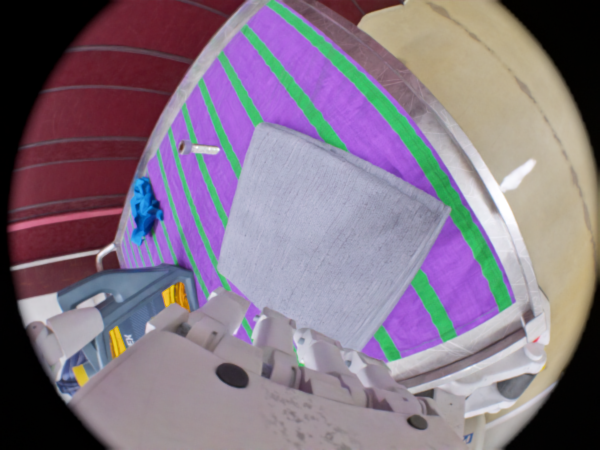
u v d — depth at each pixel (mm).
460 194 177
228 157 315
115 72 571
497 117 722
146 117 886
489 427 704
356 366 85
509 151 720
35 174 557
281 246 257
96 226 1318
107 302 286
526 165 679
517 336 140
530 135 638
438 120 173
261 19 263
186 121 368
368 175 196
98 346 227
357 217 210
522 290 148
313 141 232
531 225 695
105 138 766
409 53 878
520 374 392
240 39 287
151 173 444
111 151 911
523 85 589
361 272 214
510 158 722
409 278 199
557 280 602
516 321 150
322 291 237
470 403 448
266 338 69
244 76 288
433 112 167
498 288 162
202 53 312
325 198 223
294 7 234
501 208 143
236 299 93
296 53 242
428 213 173
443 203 179
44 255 1009
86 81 498
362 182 198
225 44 307
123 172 1095
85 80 488
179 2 484
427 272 199
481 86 729
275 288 268
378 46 175
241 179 266
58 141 543
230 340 50
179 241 408
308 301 247
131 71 623
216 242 345
